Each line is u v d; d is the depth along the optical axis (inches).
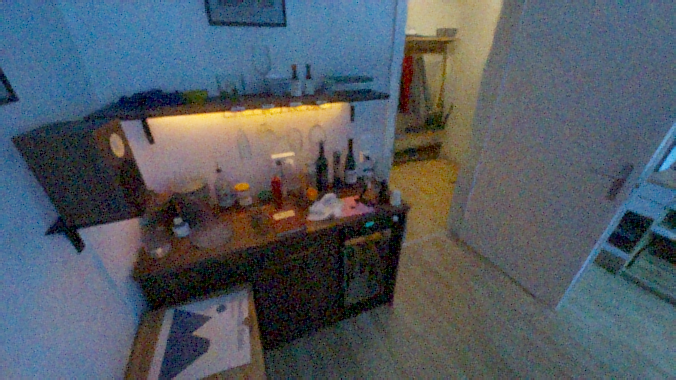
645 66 48.52
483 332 67.32
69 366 25.19
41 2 32.80
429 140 162.33
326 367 60.10
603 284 80.77
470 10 140.71
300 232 48.67
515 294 77.65
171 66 44.43
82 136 23.13
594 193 59.24
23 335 21.20
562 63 60.03
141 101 39.97
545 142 66.47
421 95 149.20
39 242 24.73
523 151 71.96
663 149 49.15
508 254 82.40
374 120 64.78
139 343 36.74
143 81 43.89
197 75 46.43
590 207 60.43
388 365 60.42
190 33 43.42
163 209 48.40
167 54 43.50
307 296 57.12
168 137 49.07
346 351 63.26
